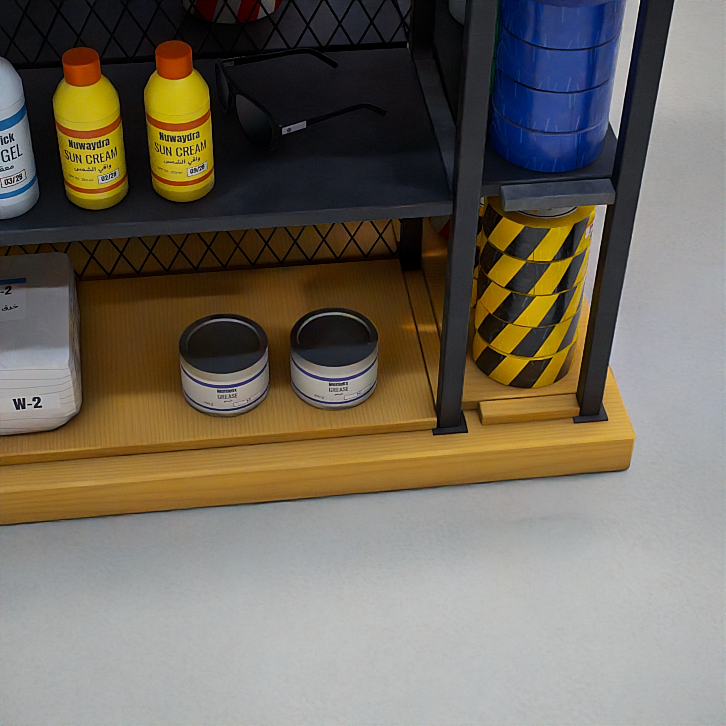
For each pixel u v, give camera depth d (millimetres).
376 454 1708
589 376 1708
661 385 1885
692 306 1994
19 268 1734
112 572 1658
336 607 1629
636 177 1519
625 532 1712
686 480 1771
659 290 2017
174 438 1695
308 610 1625
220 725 1520
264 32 1734
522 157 1544
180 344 1704
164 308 1853
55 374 1631
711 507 1741
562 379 1775
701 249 2081
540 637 1605
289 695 1547
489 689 1557
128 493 1689
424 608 1630
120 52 1698
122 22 1744
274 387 1757
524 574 1666
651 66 1429
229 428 1708
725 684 1566
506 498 1746
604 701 1549
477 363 1785
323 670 1570
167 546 1686
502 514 1728
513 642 1600
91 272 1900
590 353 1685
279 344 1810
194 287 1882
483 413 1735
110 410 1725
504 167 1554
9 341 1648
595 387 1722
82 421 1712
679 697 1554
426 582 1655
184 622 1611
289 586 1648
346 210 1501
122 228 1479
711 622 1623
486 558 1681
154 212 1490
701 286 2024
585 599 1643
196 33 1730
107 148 1444
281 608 1627
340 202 1507
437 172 1546
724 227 2117
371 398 1747
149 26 1660
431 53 1719
